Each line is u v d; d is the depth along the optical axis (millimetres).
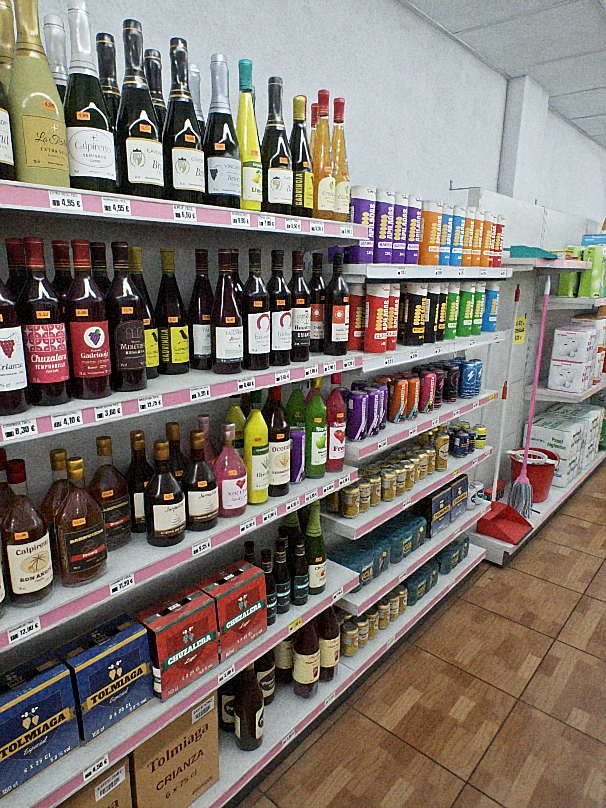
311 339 1656
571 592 2683
